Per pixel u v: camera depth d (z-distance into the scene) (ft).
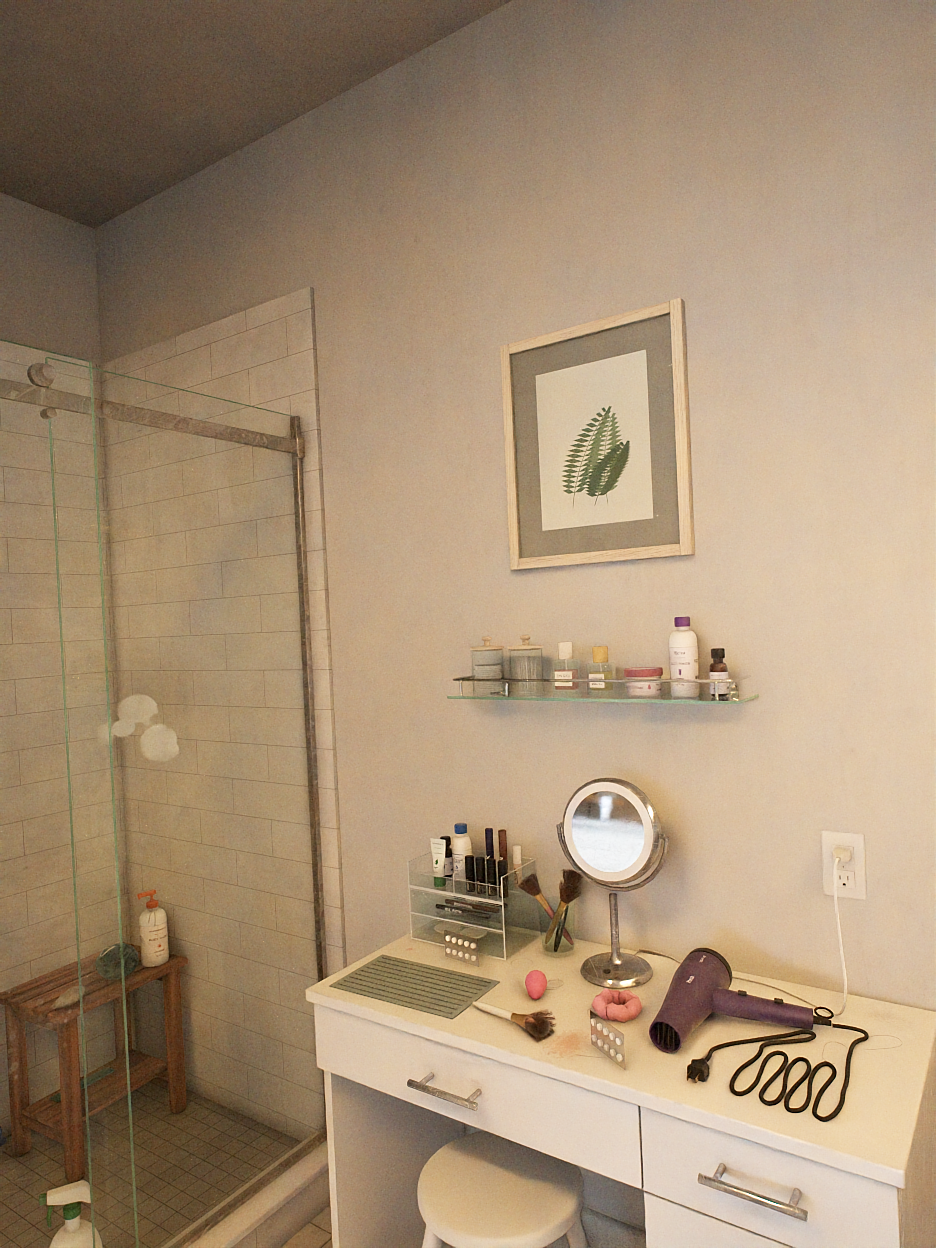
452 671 6.200
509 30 5.710
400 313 6.348
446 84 6.025
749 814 4.982
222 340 7.449
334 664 6.888
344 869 6.914
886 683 4.530
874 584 4.545
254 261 7.248
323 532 6.860
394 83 6.295
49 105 6.577
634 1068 3.993
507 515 5.872
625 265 5.295
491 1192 4.648
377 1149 5.411
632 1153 3.870
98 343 8.596
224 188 7.433
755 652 4.925
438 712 6.290
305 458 6.914
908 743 4.480
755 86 4.799
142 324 8.196
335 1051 4.957
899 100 4.386
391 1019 4.647
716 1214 3.650
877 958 4.610
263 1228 6.122
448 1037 4.421
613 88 5.295
